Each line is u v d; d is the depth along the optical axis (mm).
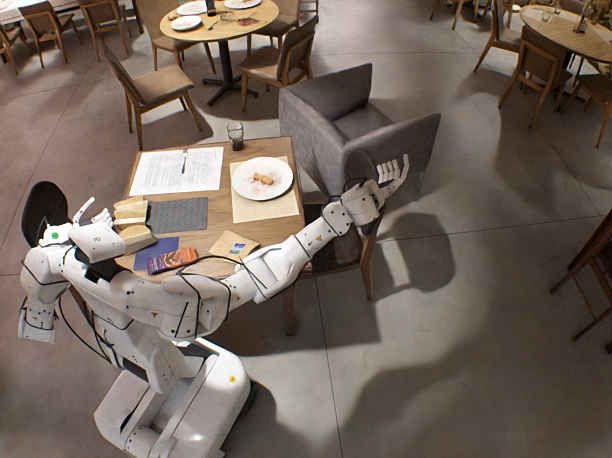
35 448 1646
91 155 3093
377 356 2009
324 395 1884
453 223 2571
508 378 1888
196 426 1444
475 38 4451
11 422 1720
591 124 3351
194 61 4053
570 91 3736
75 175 2942
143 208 1636
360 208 1087
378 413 1817
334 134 2032
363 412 1823
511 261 2364
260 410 1838
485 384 1878
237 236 1574
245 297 1085
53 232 1319
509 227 2541
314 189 2785
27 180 2930
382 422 1787
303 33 2739
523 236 2489
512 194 2738
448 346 2027
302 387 1912
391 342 2056
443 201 2698
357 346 2048
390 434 1748
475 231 2525
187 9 3179
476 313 2146
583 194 2737
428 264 2369
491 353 1986
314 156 2224
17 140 3303
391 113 3365
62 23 4063
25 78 4133
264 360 2006
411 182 2820
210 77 3812
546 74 2950
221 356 1638
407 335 2079
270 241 1562
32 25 3880
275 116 3349
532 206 2661
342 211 1093
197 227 1607
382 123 2465
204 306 993
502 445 1667
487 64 4011
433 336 2069
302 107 2186
